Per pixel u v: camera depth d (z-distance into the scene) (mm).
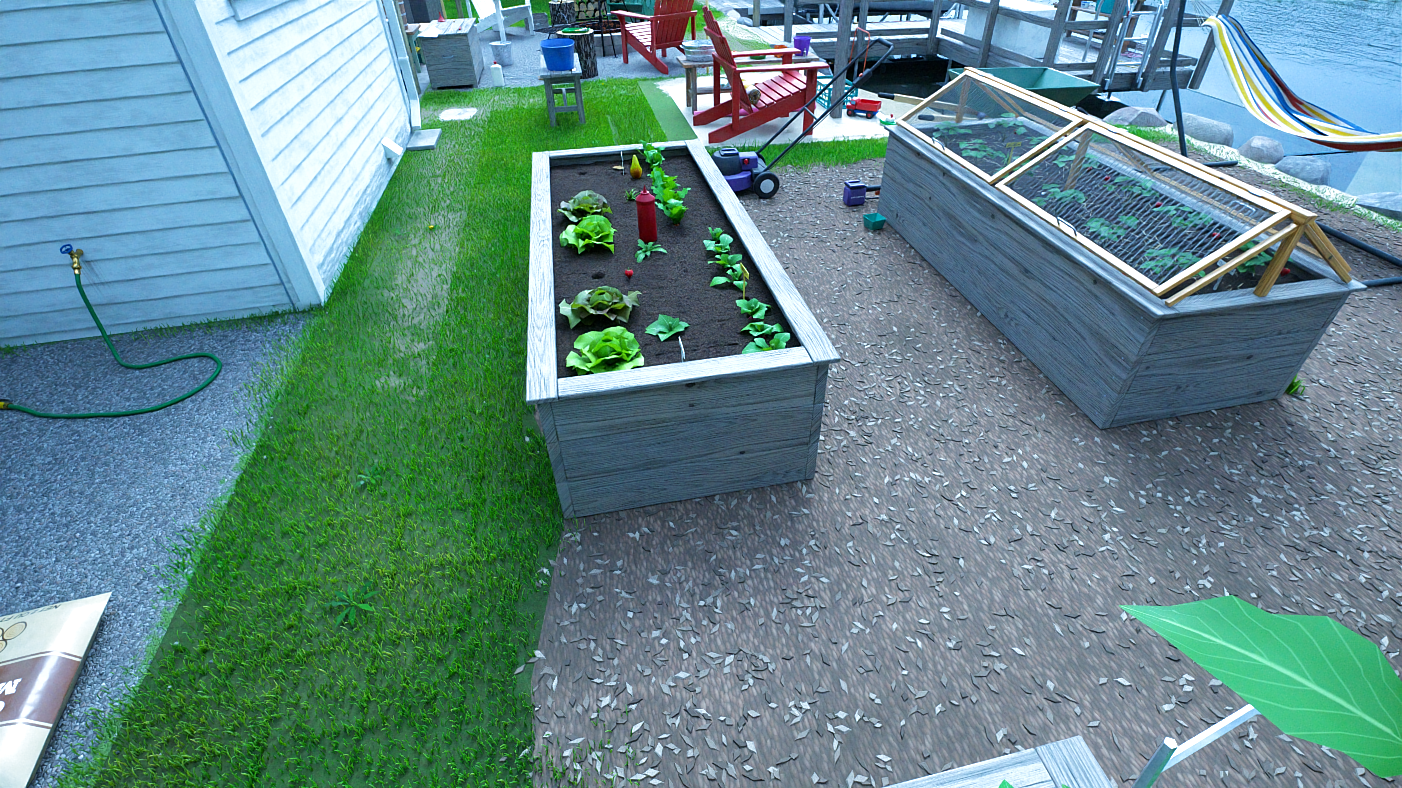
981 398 2672
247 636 1821
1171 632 200
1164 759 211
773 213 4190
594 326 2242
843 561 2038
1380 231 3946
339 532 2136
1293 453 2388
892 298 3324
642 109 6168
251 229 2996
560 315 2294
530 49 8743
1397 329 3058
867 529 2134
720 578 1989
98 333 3140
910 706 1671
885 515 2184
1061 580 1967
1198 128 5428
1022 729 1618
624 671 1758
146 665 1771
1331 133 3834
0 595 1949
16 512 2224
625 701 1692
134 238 2906
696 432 2057
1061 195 2787
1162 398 2463
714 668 1760
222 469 2391
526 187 4588
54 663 1660
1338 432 2471
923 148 3510
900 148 3751
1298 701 176
